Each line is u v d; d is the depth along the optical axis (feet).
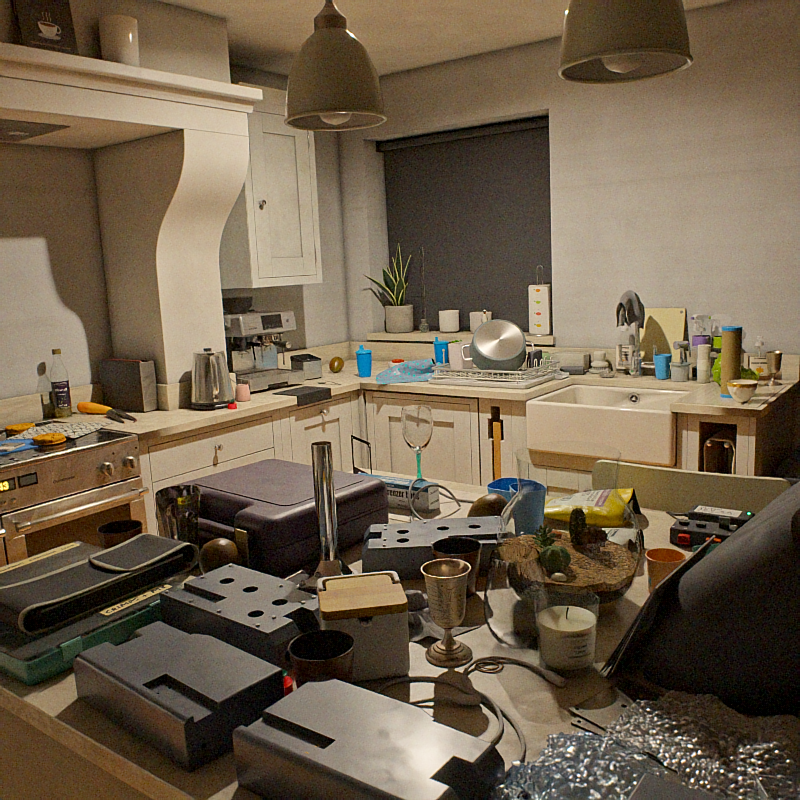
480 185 13.054
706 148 10.396
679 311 10.945
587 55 2.974
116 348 10.622
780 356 9.721
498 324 11.154
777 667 2.773
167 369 10.058
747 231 10.268
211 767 2.758
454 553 4.231
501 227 12.958
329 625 3.214
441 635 3.671
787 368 10.195
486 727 2.930
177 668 3.049
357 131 13.752
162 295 9.920
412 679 3.287
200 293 10.399
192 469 9.468
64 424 9.475
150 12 8.923
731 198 10.317
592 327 11.783
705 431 9.197
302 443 10.981
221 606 3.647
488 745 2.469
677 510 5.474
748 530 3.120
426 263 13.955
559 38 11.329
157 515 5.008
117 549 4.257
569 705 3.046
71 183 10.038
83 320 10.314
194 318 10.348
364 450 11.992
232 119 9.675
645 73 3.350
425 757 2.425
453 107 12.551
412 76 12.904
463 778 2.410
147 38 8.919
